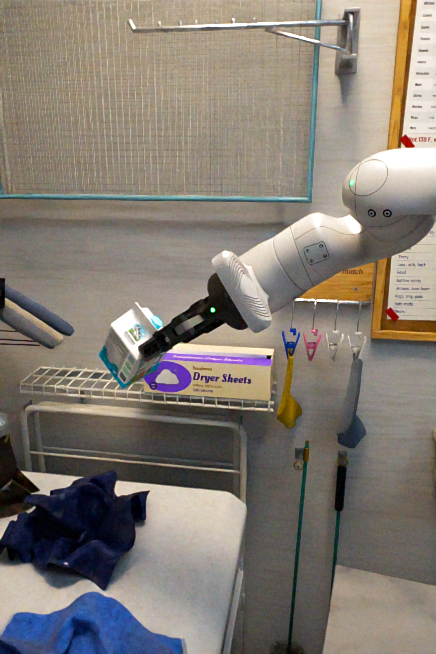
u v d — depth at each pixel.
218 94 0.979
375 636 0.769
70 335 1.074
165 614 0.727
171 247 1.079
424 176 0.478
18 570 0.804
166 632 0.700
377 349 1.070
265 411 1.041
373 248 0.561
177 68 0.977
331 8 0.908
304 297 1.050
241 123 0.956
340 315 1.062
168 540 0.866
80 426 1.243
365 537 1.203
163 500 0.966
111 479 0.932
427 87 0.910
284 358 1.109
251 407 1.046
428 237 0.982
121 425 1.223
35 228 1.116
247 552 1.270
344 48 0.843
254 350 1.089
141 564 0.815
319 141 0.973
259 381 1.021
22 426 1.188
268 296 0.584
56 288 1.149
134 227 1.080
